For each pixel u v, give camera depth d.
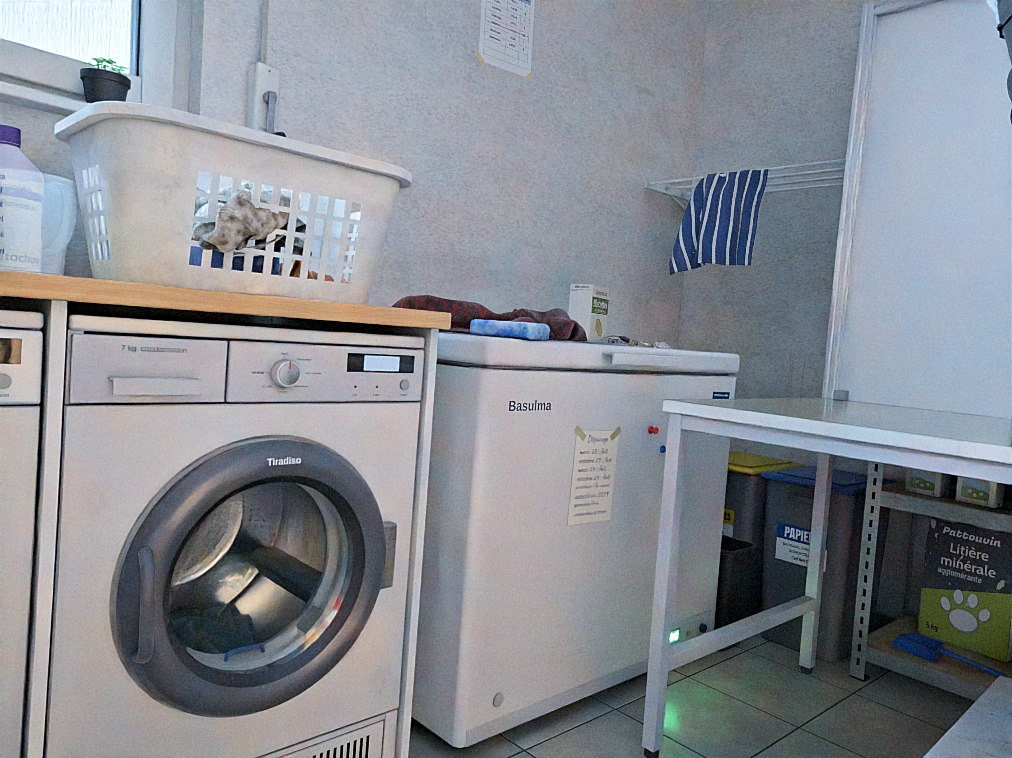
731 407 1.498
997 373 1.815
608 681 1.818
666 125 2.825
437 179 2.134
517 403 1.530
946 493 2.029
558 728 1.698
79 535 1.070
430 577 1.577
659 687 1.592
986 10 1.851
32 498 1.028
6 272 0.952
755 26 2.789
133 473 1.111
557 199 2.468
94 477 1.076
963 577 2.113
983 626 2.075
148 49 1.644
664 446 1.884
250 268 1.268
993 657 2.058
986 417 1.786
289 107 1.820
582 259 2.577
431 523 1.579
